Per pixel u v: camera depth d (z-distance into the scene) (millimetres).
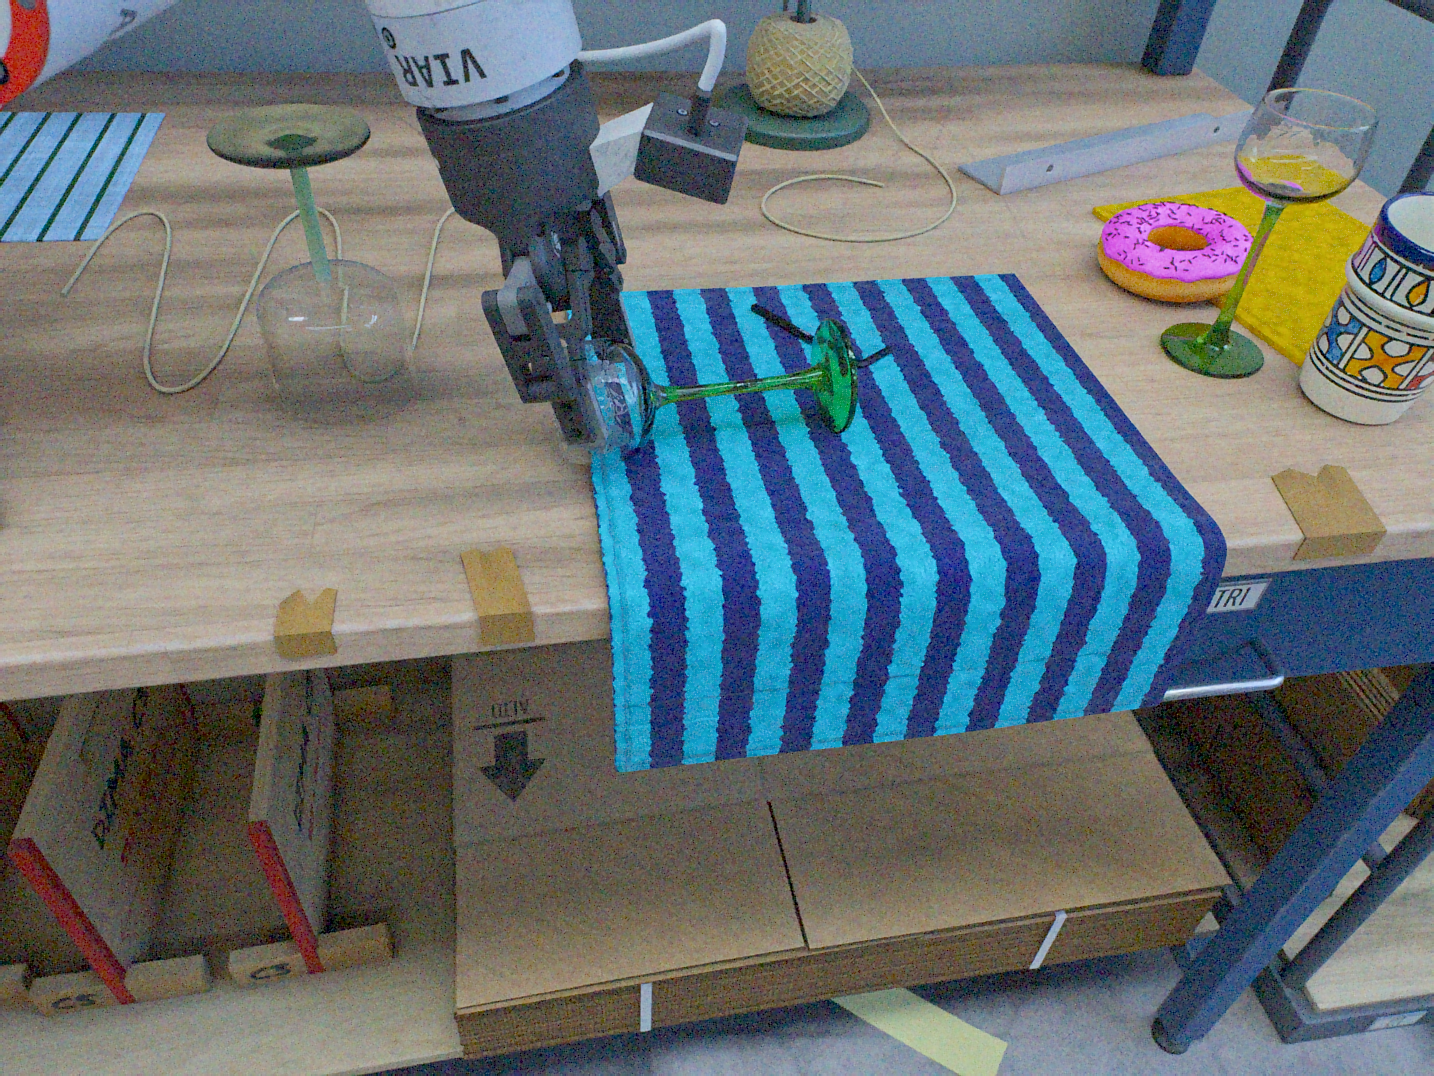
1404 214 622
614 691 539
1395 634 737
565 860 1066
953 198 863
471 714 1198
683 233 801
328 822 1189
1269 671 696
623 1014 1039
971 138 965
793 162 907
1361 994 1251
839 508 566
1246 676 741
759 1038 1244
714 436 608
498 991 969
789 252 787
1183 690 672
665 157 443
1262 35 1171
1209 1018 1195
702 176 447
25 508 540
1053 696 611
